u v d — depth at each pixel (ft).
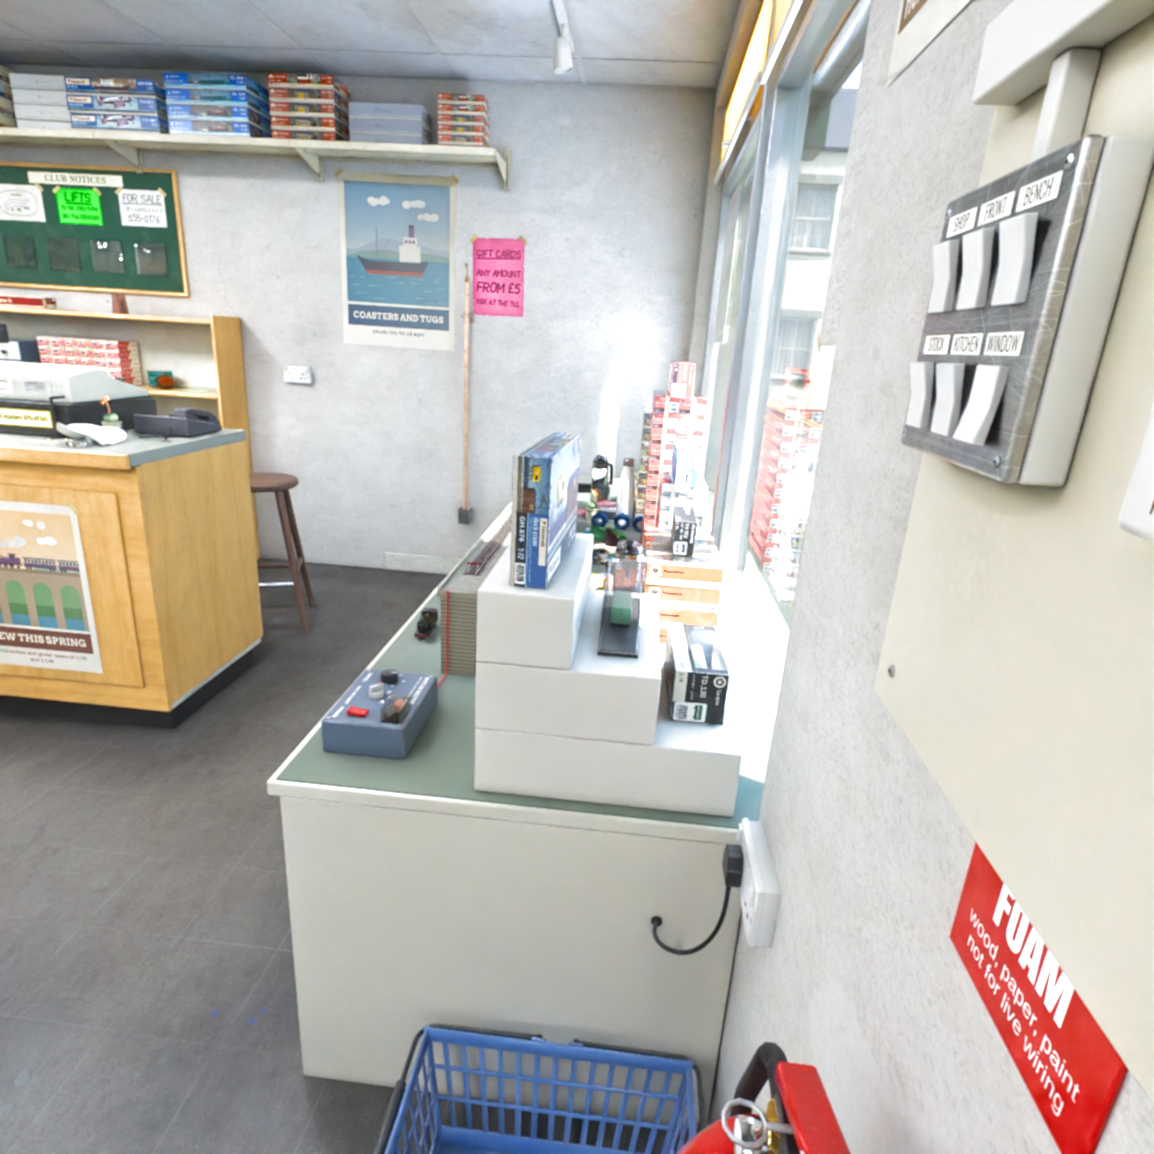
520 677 3.419
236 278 12.090
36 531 7.002
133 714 7.750
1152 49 0.993
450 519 13.050
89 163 11.743
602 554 7.593
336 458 12.895
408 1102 3.479
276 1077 4.231
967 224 1.307
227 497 8.291
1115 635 0.969
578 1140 3.994
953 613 1.451
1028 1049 1.168
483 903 3.733
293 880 3.803
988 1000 1.297
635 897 3.632
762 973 3.084
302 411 12.688
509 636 3.359
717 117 10.306
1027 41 1.179
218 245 11.953
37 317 12.567
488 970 3.870
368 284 11.919
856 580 2.264
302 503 13.218
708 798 3.528
